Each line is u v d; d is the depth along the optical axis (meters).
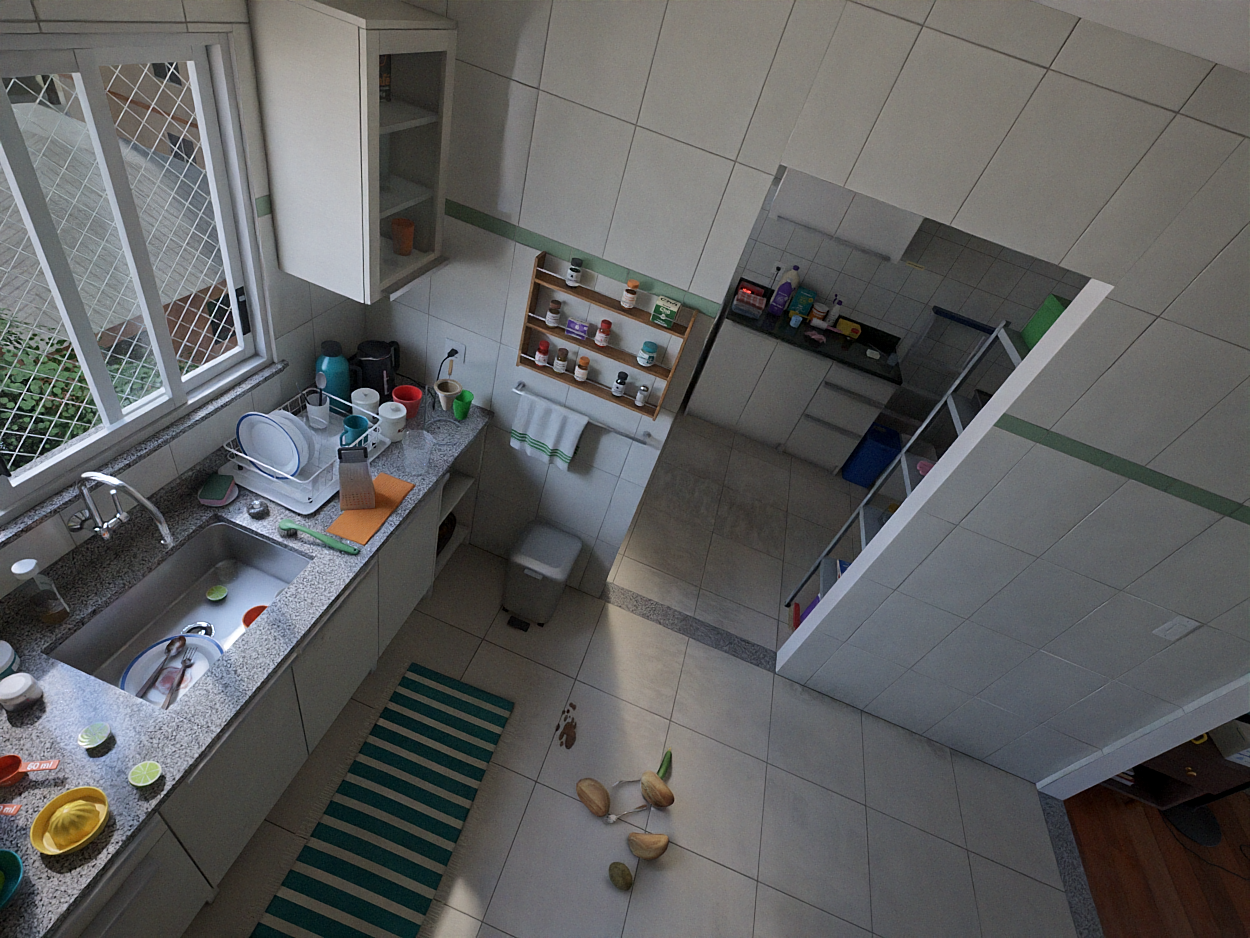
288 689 1.638
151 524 1.654
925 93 1.428
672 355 2.035
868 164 1.546
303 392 2.035
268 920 1.750
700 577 3.211
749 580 3.289
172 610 1.698
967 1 1.314
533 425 2.308
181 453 1.693
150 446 1.559
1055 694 2.427
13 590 1.365
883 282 3.893
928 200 1.554
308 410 2.006
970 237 3.601
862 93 1.464
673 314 1.882
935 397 4.102
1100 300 1.578
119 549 1.576
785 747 2.597
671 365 2.059
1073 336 1.641
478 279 2.083
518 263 2.002
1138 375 1.650
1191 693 2.226
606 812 2.141
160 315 1.482
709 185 1.687
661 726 2.521
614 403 2.130
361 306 2.273
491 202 1.905
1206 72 1.271
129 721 1.292
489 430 2.488
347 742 2.163
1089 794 2.821
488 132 1.780
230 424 1.838
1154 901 2.508
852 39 1.409
